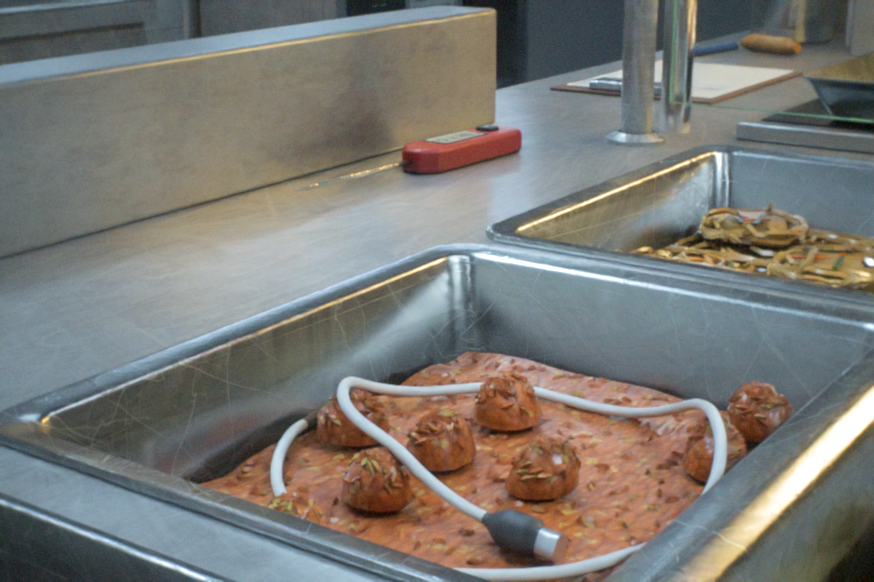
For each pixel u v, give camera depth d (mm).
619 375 699
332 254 749
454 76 1071
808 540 455
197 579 406
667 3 1070
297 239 780
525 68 5420
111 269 722
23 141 739
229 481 575
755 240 918
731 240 920
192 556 417
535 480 548
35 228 755
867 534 507
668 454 603
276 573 407
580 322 707
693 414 643
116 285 694
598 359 704
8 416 517
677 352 678
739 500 445
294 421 641
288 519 435
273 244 770
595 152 1020
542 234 816
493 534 511
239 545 424
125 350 599
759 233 912
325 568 410
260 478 581
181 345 593
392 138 1017
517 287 726
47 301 668
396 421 636
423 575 397
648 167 949
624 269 704
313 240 778
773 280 683
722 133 1092
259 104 890
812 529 457
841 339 630
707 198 1008
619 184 901
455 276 740
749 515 436
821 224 978
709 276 701
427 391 658
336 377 665
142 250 758
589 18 3181
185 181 846
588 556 513
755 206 1004
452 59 1065
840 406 522
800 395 645
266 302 665
